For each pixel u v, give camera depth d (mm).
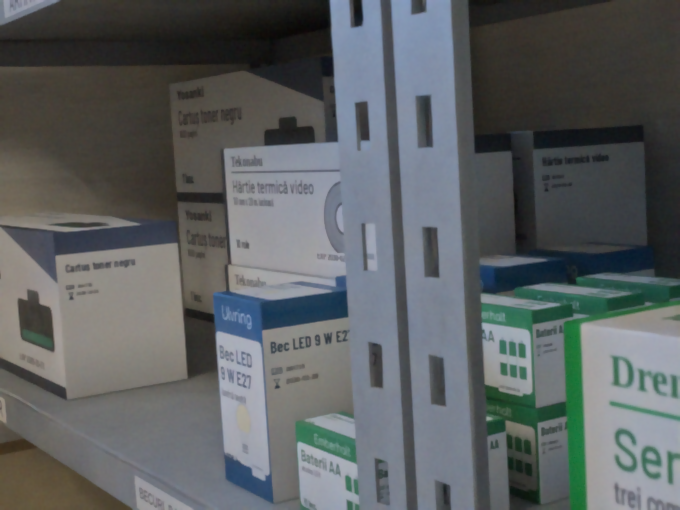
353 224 467
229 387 655
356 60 453
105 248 928
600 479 400
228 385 656
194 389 933
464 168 449
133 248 941
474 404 459
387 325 453
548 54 1055
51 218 1114
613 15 982
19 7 826
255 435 632
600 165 869
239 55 1419
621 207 884
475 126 1157
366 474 479
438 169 414
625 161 884
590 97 1015
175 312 965
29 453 1335
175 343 967
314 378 631
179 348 969
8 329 1041
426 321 430
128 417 847
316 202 826
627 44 972
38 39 1269
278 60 1431
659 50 943
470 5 1101
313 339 629
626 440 387
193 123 1268
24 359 1007
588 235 866
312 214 833
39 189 1325
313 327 629
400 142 433
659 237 964
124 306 940
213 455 729
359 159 458
